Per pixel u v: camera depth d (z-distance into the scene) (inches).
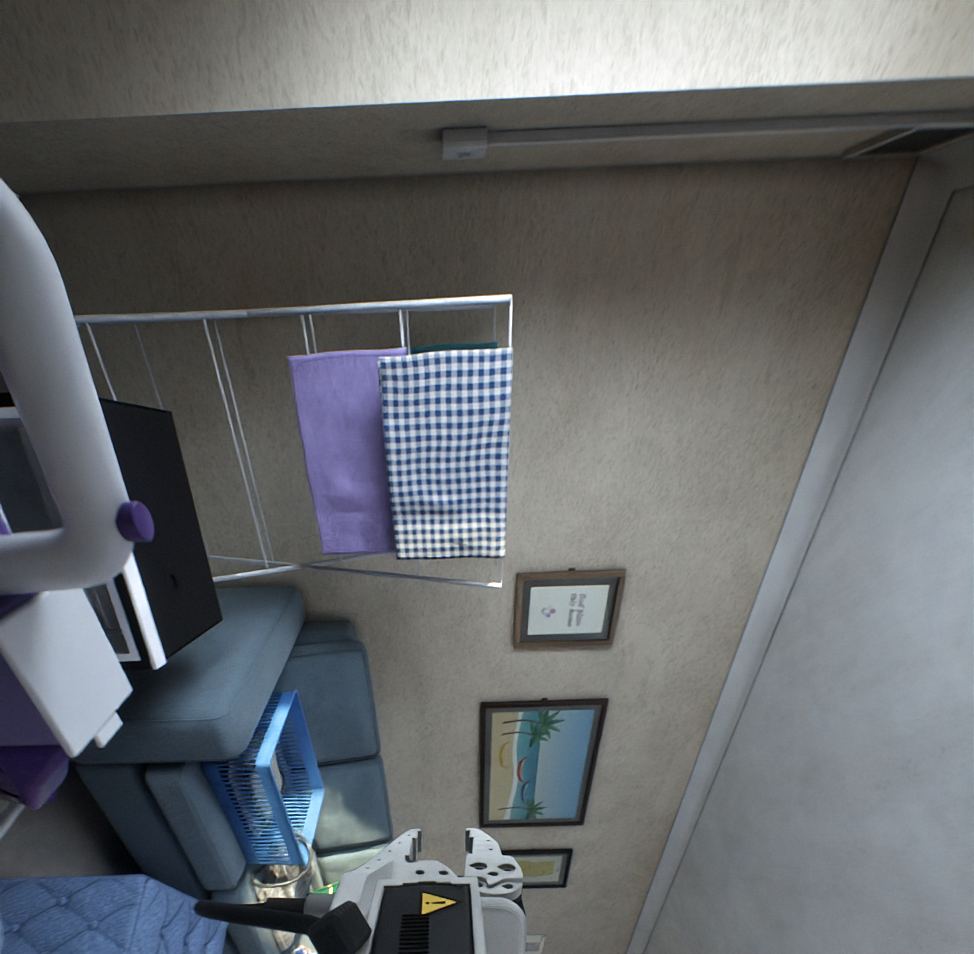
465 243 53.38
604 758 98.60
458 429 46.86
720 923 97.77
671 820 109.84
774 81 33.30
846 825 65.47
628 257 54.14
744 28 31.97
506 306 56.58
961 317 48.92
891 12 31.61
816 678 70.00
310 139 39.56
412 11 31.49
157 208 51.61
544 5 31.38
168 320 50.81
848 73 33.11
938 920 53.33
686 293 55.99
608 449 65.48
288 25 31.78
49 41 32.10
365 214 51.99
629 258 54.19
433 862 7.32
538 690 88.65
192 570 45.61
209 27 31.81
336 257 53.99
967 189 47.96
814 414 63.20
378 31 31.95
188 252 53.66
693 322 57.55
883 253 53.88
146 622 37.86
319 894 7.36
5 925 48.28
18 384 7.25
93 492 8.23
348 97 33.61
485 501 50.82
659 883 122.71
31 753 11.17
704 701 90.34
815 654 70.04
